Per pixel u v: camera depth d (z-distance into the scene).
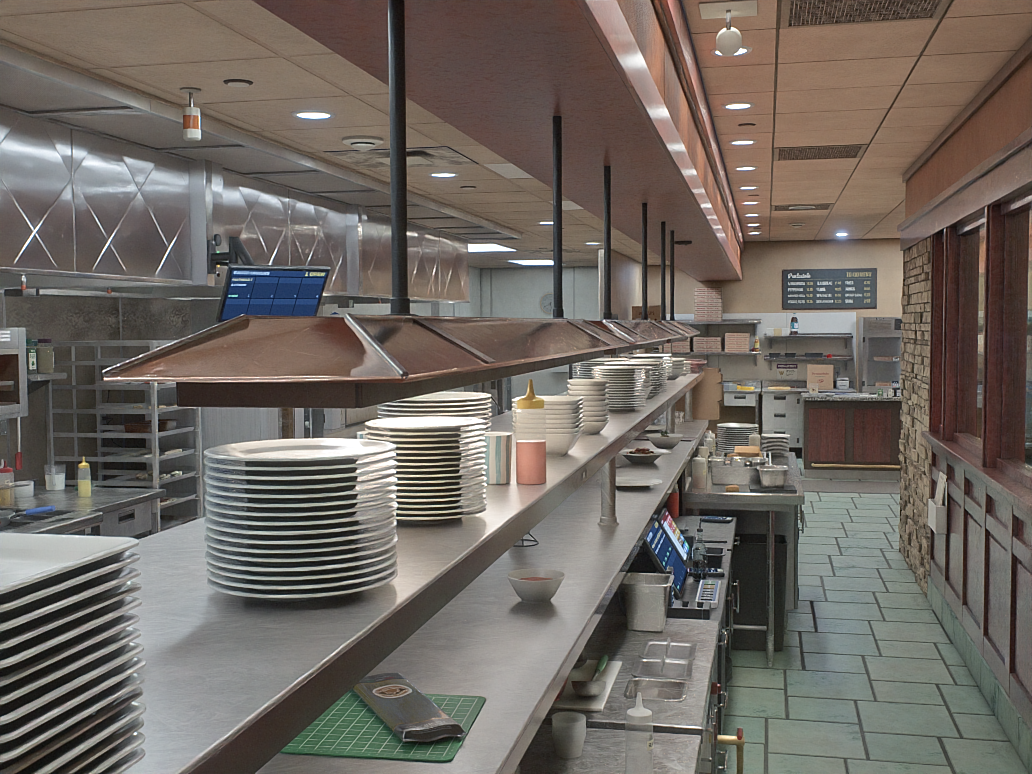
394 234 1.855
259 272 5.056
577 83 2.817
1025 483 4.792
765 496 5.881
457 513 1.874
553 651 2.292
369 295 7.756
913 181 8.292
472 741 1.800
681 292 15.994
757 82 5.341
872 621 6.854
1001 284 5.351
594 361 5.332
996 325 5.366
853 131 6.733
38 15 3.009
